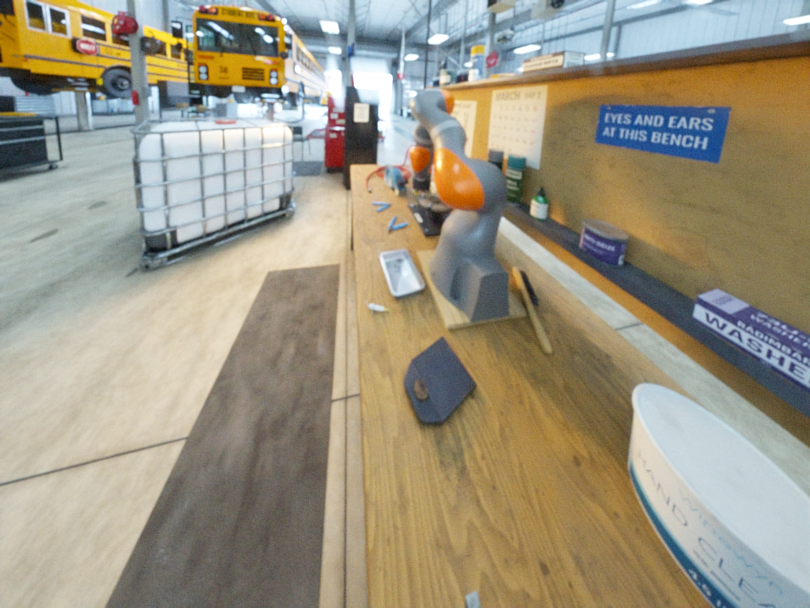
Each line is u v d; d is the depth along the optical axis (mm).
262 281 1506
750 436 880
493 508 295
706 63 391
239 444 795
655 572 259
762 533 227
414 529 278
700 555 248
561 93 679
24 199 2433
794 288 320
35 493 683
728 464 271
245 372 1003
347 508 683
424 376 425
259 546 616
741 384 360
